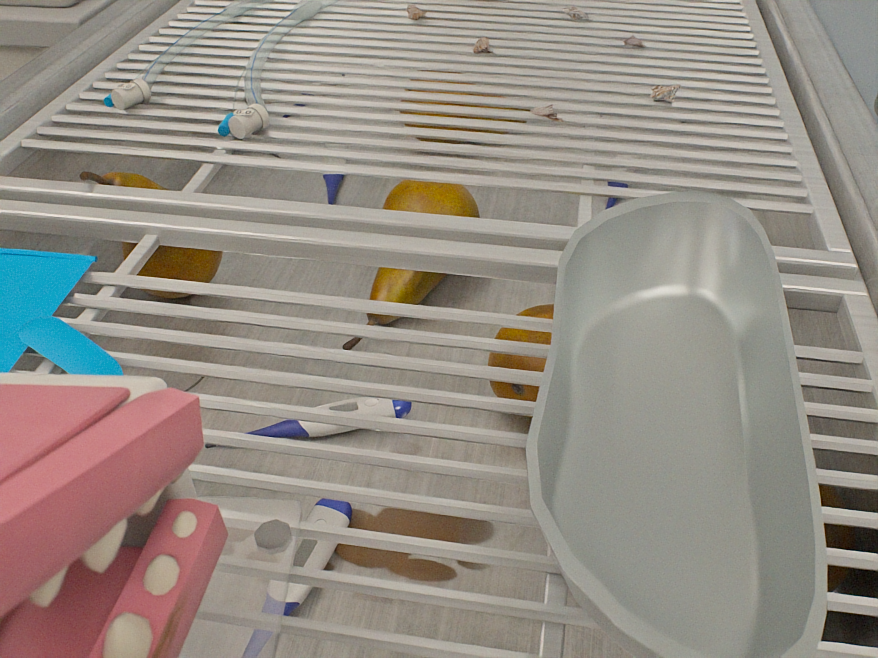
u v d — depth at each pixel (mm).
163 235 476
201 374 381
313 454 342
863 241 468
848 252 456
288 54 677
